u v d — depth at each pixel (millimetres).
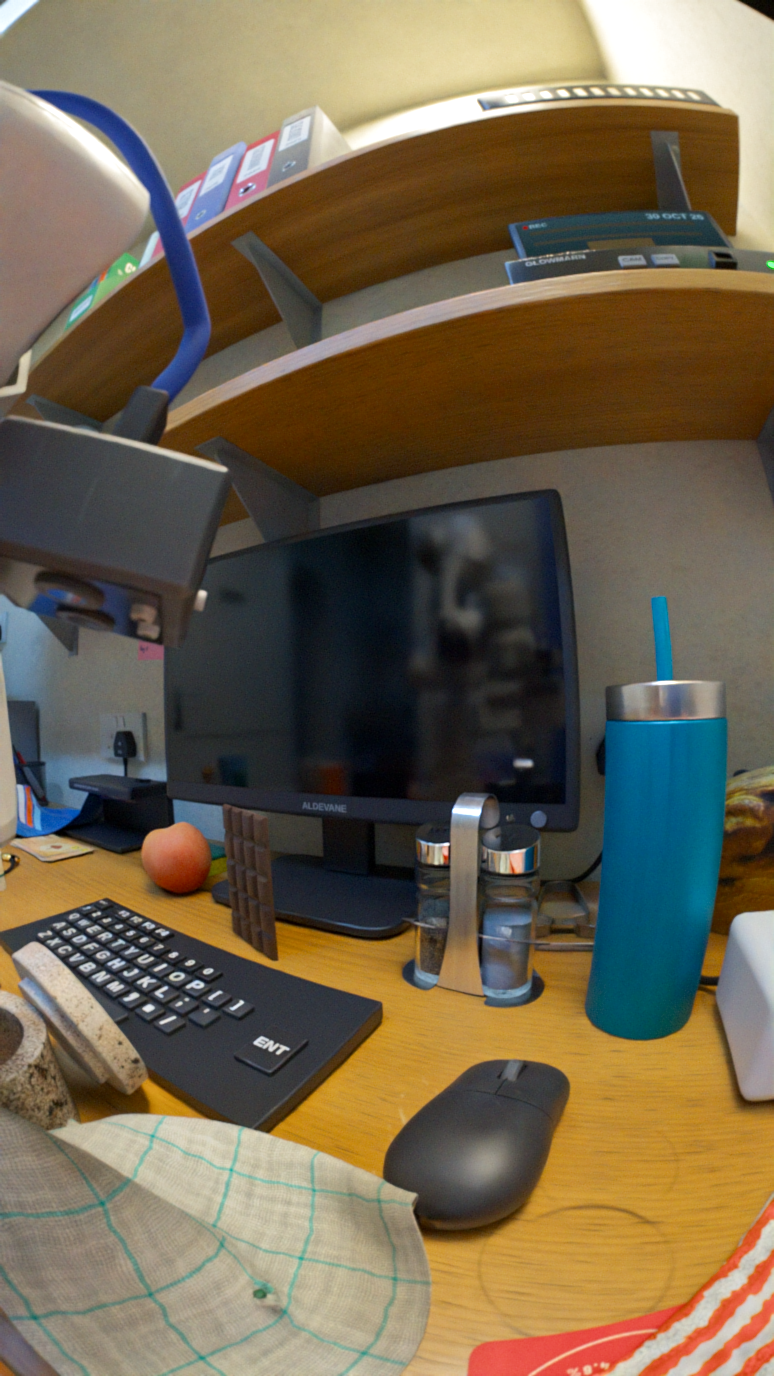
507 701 410
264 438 481
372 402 423
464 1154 119
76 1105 155
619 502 478
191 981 278
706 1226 67
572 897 441
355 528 477
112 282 632
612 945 227
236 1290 58
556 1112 142
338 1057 215
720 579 429
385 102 565
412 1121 146
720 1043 178
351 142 649
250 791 535
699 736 204
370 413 443
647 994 206
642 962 210
